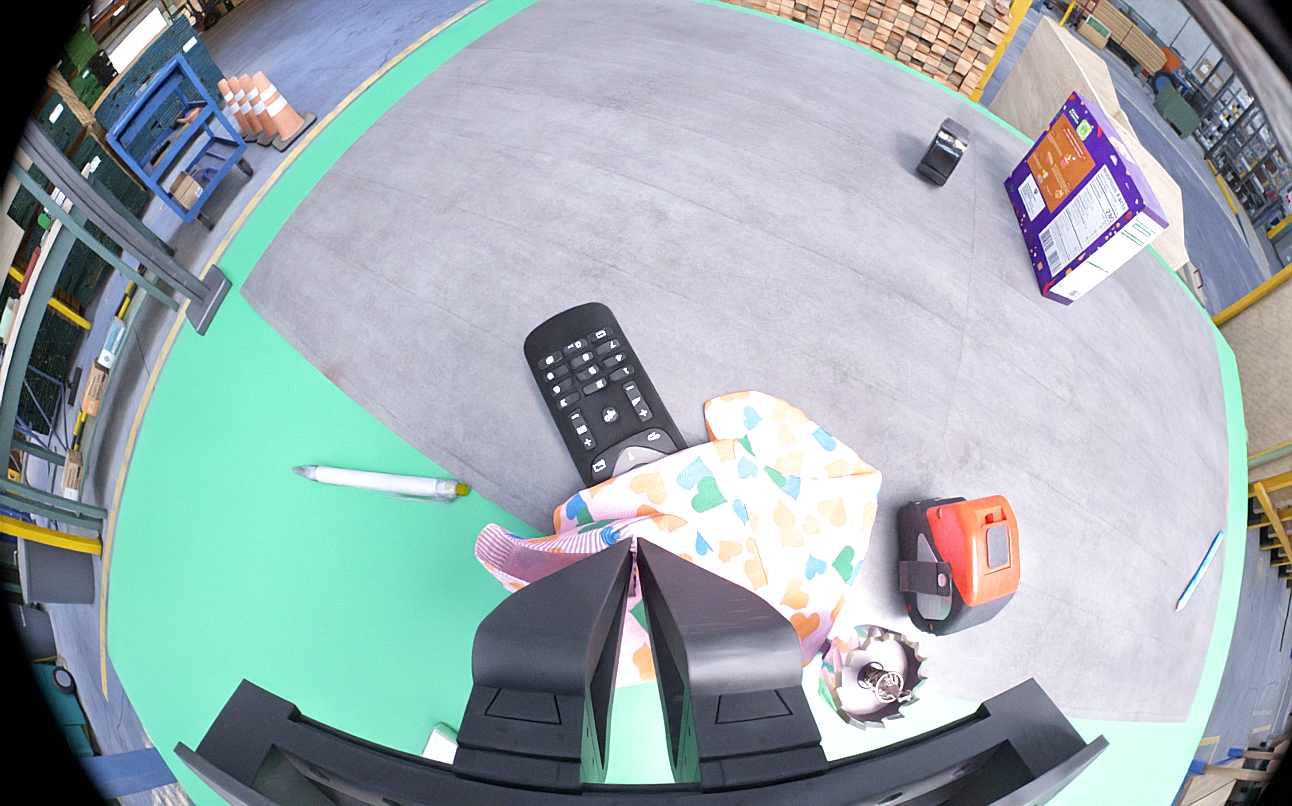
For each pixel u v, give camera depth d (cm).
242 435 20.8
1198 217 175.6
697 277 25.2
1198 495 21.2
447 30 37.6
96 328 101.8
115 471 77.7
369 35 176.0
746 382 23.3
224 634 15.8
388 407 22.1
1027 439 22.7
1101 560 19.9
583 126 29.6
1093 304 26.9
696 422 22.5
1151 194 14.9
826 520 20.1
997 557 14.3
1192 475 21.9
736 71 32.9
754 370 23.5
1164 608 17.9
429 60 34.8
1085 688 16.7
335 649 17.2
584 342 21.2
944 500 19.0
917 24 64.8
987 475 21.9
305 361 22.9
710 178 27.9
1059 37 73.3
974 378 23.9
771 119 30.5
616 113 30.2
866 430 22.6
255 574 17.9
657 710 17.8
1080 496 21.5
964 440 22.6
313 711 15.4
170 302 100.1
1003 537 14.6
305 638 17.1
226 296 24.6
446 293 24.5
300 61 177.3
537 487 21.1
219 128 158.9
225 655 15.2
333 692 16.2
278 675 15.8
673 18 36.8
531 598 7.6
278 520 19.3
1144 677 16.0
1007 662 18.1
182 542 17.4
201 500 18.8
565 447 21.8
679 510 18.2
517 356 23.3
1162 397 24.4
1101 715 15.5
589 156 28.4
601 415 20.4
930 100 34.2
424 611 18.7
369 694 16.6
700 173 28.0
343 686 16.5
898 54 74.0
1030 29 247.0
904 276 26.0
